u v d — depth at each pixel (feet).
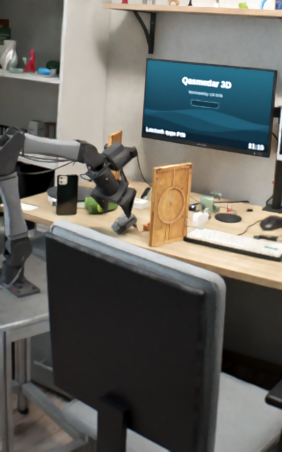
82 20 7.935
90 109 8.295
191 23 7.880
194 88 7.323
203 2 7.783
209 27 7.750
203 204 6.958
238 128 7.043
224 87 7.122
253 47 7.452
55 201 6.704
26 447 5.520
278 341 7.344
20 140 5.038
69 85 7.822
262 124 6.890
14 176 5.053
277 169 7.119
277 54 7.295
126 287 3.419
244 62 7.518
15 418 6.012
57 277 3.817
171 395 3.292
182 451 3.290
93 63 8.255
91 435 4.024
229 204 7.016
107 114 8.597
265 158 7.406
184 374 3.209
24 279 5.222
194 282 3.210
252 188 7.502
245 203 7.440
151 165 8.248
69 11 7.669
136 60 8.325
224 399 4.493
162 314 3.263
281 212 7.024
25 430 5.814
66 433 5.848
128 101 8.409
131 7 7.489
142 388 3.439
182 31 7.950
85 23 8.001
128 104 8.411
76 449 5.045
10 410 4.482
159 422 3.383
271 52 7.333
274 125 7.337
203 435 3.288
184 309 3.156
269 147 6.859
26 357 6.084
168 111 7.515
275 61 7.310
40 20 9.102
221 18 7.661
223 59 7.663
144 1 7.715
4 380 4.451
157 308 3.282
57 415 5.546
